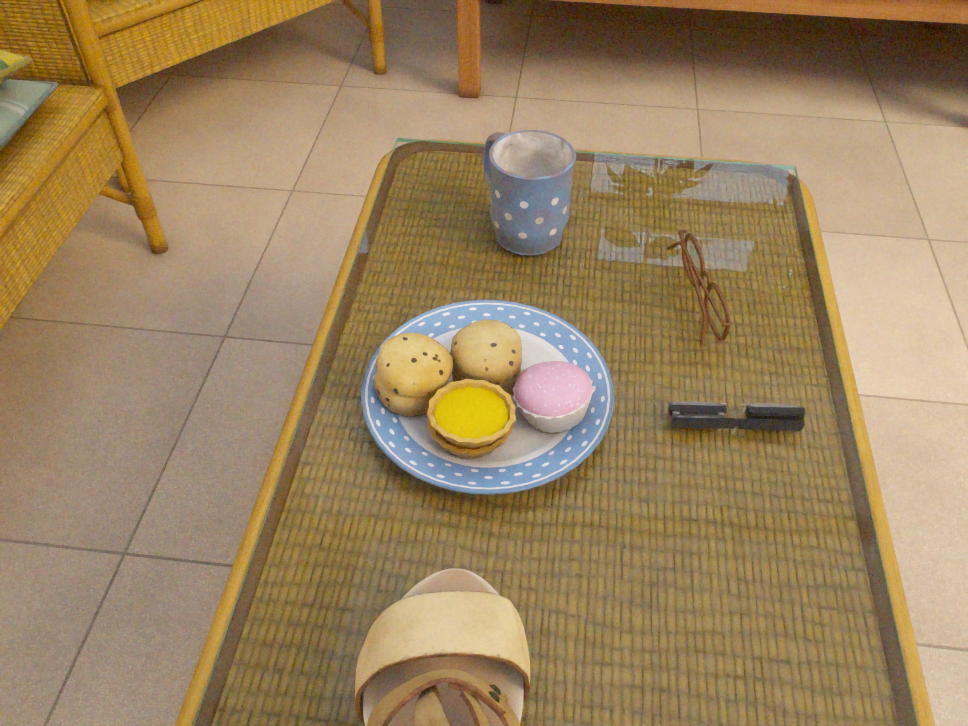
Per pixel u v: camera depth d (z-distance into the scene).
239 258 1.508
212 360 1.340
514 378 0.698
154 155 1.725
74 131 1.212
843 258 1.511
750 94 1.891
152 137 1.769
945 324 1.398
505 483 0.637
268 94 1.887
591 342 0.734
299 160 1.714
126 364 1.334
